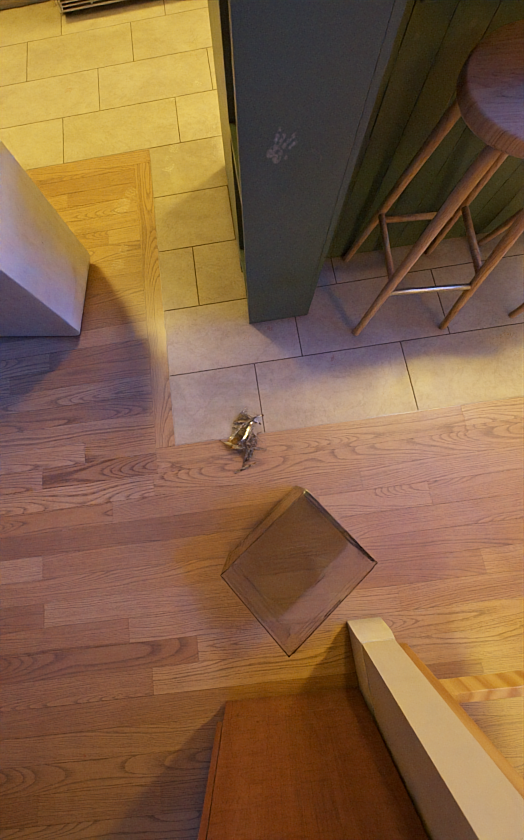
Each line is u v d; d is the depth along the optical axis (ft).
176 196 4.194
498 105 1.669
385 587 3.082
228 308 3.808
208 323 3.785
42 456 3.584
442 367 3.488
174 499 3.389
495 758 1.782
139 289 3.943
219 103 3.250
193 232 4.062
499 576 3.036
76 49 4.884
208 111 4.456
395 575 3.098
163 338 3.784
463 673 2.896
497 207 3.392
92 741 2.981
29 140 4.566
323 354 3.610
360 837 1.765
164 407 3.607
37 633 3.206
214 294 3.859
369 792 1.994
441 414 3.385
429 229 2.289
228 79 1.975
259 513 3.301
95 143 4.473
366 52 1.373
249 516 3.302
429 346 3.547
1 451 3.628
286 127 1.632
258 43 1.296
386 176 2.824
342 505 3.263
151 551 3.295
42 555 3.360
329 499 3.283
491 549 3.089
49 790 2.923
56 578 3.303
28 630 3.217
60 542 3.375
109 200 4.253
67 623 3.206
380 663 2.389
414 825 1.786
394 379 3.496
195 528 3.313
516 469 3.224
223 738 2.556
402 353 3.551
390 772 2.101
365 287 3.746
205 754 2.900
